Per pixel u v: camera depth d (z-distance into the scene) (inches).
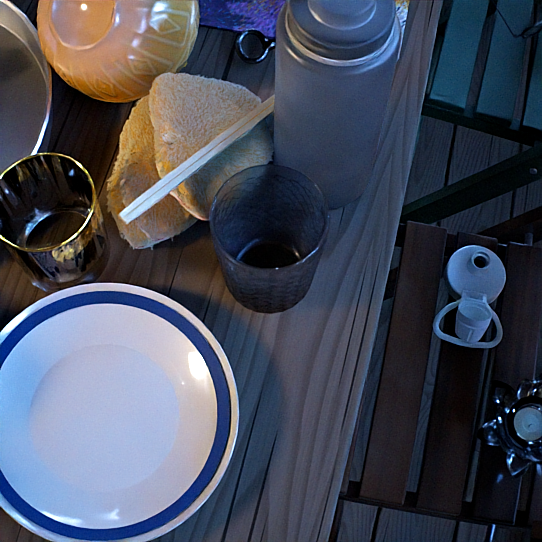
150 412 25.66
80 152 29.16
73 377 26.03
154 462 25.11
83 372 26.09
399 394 38.32
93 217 24.56
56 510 24.24
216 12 31.20
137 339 26.39
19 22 30.02
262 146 26.40
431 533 52.73
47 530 23.81
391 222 28.26
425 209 50.81
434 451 37.38
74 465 25.04
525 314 39.74
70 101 29.92
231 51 30.71
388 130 29.54
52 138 29.36
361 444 54.84
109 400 25.78
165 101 26.02
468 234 41.21
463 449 37.41
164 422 25.55
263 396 26.12
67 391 25.86
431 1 31.69
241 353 26.61
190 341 26.07
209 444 24.97
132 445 25.29
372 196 28.60
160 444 25.31
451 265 39.81
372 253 27.85
